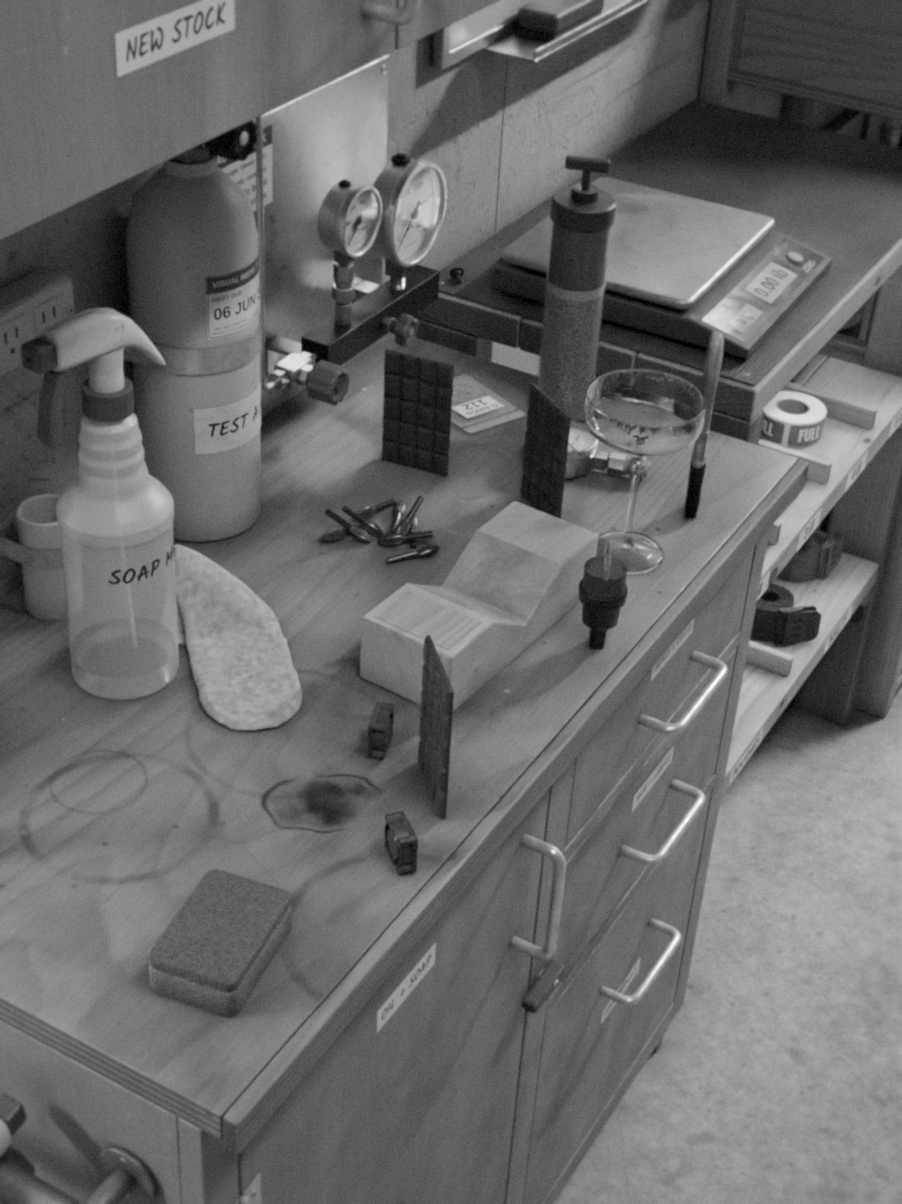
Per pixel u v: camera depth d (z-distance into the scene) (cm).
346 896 127.0
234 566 160.1
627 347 190.8
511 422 184.1
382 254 176.5
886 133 300.9
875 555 272.6
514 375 192.5
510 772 139.0
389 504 169.1
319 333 172.7
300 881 128.0
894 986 245.1
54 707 142.6
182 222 145.6
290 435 179.6
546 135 219.0
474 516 169.0
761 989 243.4
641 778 175.7
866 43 241.5
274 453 176.6
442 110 194.3
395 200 171.7
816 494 228.1
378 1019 134.0
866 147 243.0
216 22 106.0
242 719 141.5
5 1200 117.7
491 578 153.0
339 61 119.0
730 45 251.5
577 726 144.0
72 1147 122.7
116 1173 119.1
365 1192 144.7
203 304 149.2
